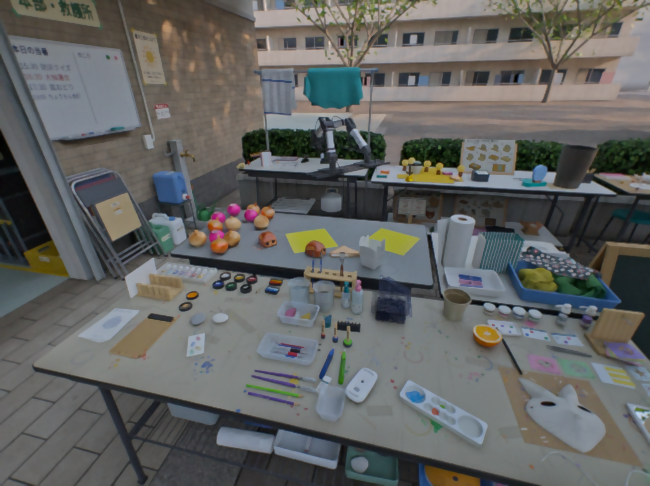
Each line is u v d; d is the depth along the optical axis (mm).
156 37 3015
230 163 4554
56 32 2176
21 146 2102
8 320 2150
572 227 3332
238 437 1094
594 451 705
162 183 3052
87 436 1438
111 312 1135
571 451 704
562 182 2416
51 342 1962
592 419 740
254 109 5126
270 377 882
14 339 1989
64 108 2259
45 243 2821
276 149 3565
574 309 1139
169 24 3163
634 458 693
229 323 1082
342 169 2721
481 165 2833
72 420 1507
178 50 3318
